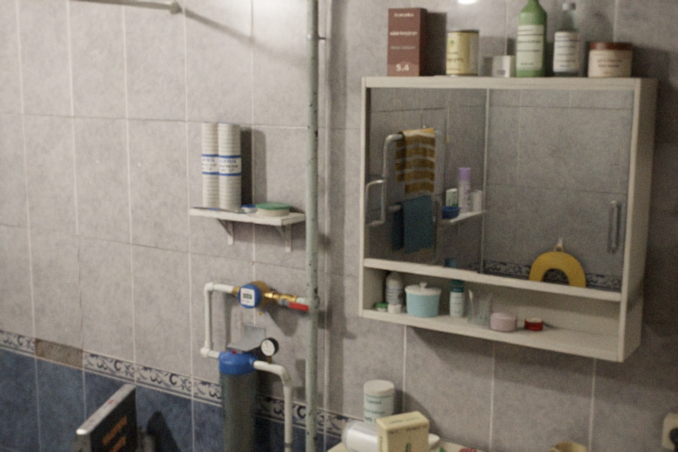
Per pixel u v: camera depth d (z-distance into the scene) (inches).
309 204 92.58
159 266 109.44
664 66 74.01
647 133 73.00
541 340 77.09
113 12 107.69
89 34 110.46
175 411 111.43
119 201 111.67
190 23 101.34
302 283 97.75
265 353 97.57
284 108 95.80
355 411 96.27
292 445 99.34
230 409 100.53
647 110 72.23
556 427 83.80
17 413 129.45
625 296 72.56
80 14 110.84
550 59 79.18
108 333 116.26
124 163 110.25
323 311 96.72
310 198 92.44
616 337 79.05
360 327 94.37
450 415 89.87
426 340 90.19
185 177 105.01
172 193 106.52
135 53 106.66
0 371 130.28
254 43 96.79
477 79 76.95
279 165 97.23
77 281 118.18
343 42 90.62
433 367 90.18
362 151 84.31
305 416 100.15
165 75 104.49
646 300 77.53
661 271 76.48
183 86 103.20
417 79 80.10
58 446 125.29
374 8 88.13
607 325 79.48
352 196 92.61
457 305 84.86
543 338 78.58
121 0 95.02
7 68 119.91
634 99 70.04
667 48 73.69
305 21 92.80
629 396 79.56
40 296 122.81
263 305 101.23
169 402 111.80
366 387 90.31
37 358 125.11
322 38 91.48
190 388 109.47
